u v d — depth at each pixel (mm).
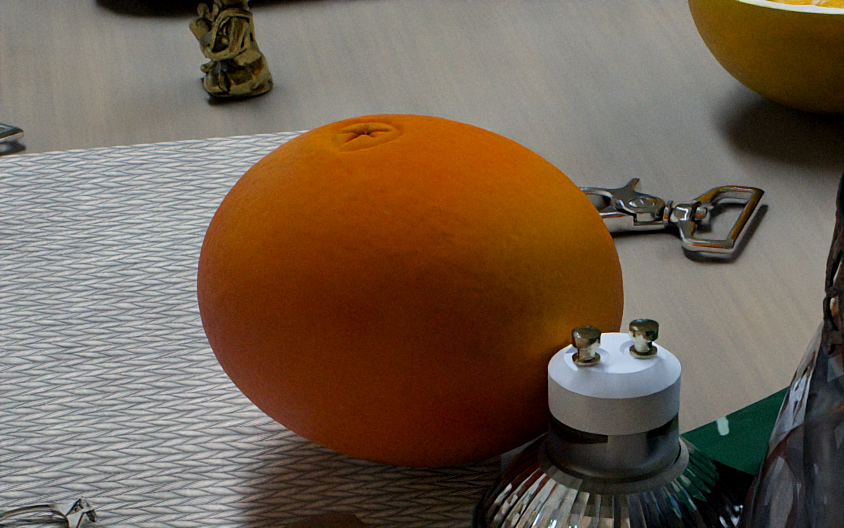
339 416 422
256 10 660
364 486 454
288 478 457
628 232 541
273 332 413
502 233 410
